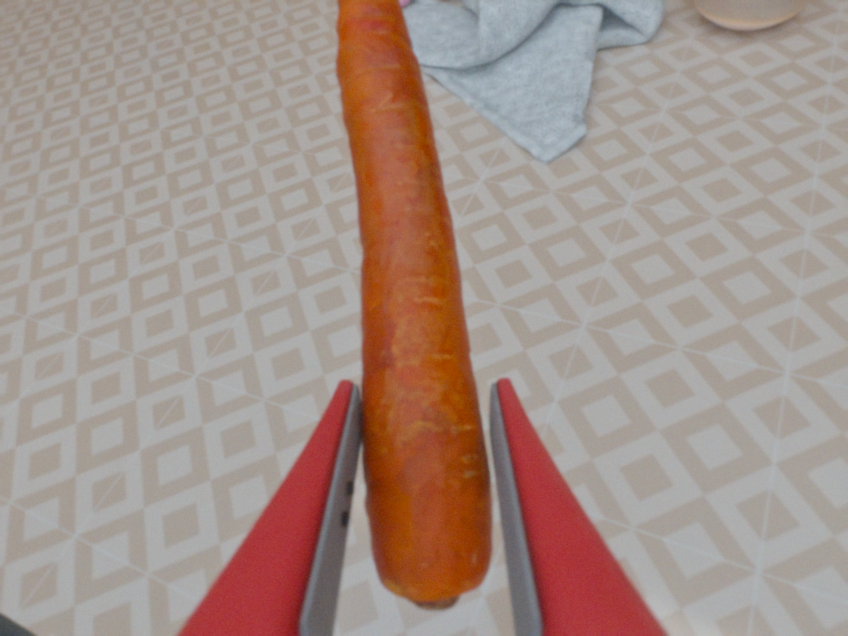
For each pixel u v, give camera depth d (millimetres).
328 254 372
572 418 280
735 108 393
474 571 119
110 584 268
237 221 405
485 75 454
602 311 313
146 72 556
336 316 341
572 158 389
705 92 408
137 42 597
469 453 123
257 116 480
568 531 92
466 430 125
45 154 497
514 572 96
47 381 346
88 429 321
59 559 279
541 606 83
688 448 263
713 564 234
